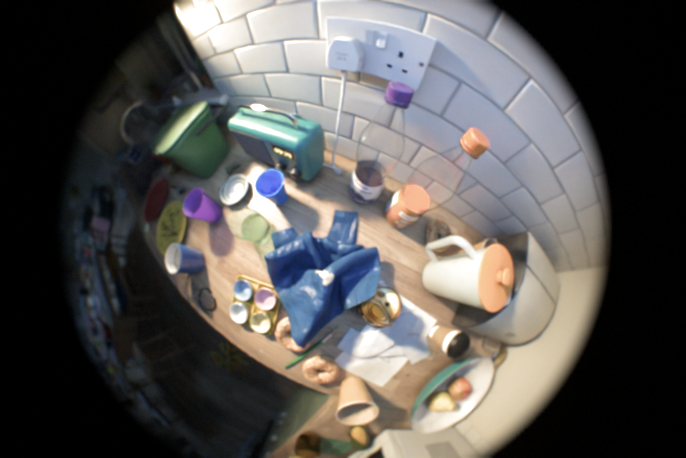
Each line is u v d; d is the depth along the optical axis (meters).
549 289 0.147
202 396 0.802
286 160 0.327
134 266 1.175
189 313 1.099
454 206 0.356
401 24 0.074
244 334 0.313
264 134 0.272
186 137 0.256
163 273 1.186
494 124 0.127
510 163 0.153
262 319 0.319
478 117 0.138
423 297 0.336
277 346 0.309
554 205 0.113
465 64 0.083
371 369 0.292
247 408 0.837
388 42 0.099
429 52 0.088
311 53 0.162
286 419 0.497
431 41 0.073
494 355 0.262
